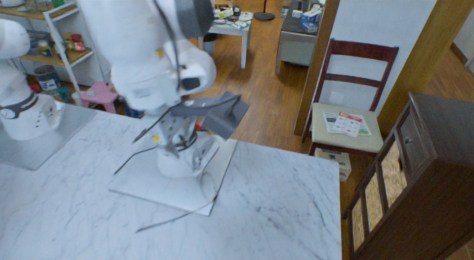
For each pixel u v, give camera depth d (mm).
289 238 740
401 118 1157
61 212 765
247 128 2349
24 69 2662
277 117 2484
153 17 363
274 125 2396
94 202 794
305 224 774
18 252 678
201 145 867
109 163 906
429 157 880
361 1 1550
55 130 993
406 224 1085
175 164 828
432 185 921
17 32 766
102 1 316
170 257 687
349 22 1638
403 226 1098
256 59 3317
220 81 2899
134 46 350
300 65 3257
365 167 2076
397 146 1138
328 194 855
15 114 890
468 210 952
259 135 2289
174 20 414
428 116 985
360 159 2137
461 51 3601
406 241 1156
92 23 335
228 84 2862
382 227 1128
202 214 774
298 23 2906
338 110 1847
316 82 1942
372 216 1296
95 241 708
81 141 976
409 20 1550
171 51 647
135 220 758
